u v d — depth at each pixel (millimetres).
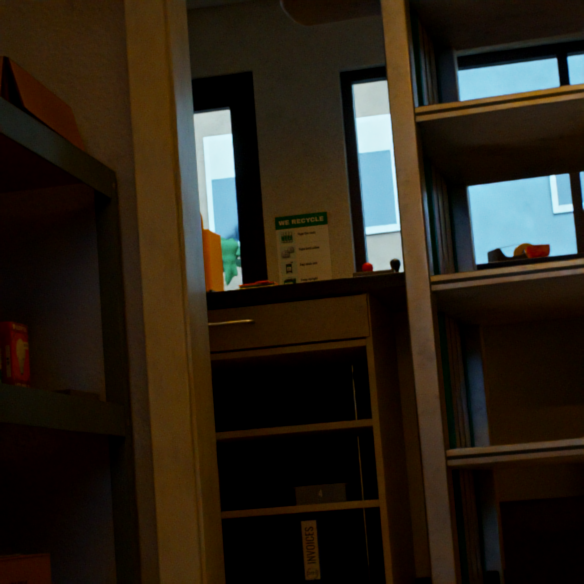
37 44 2601
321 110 6183
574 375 4352
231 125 6304
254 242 6200
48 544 2480
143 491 2460
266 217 6170
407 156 2293
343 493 3977
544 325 4388
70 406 2184
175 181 2508
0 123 2029
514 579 3909
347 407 4476
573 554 3893
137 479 2464
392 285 3946
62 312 2528
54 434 2503
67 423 2164
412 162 2290
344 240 6092
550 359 4372
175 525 2425
